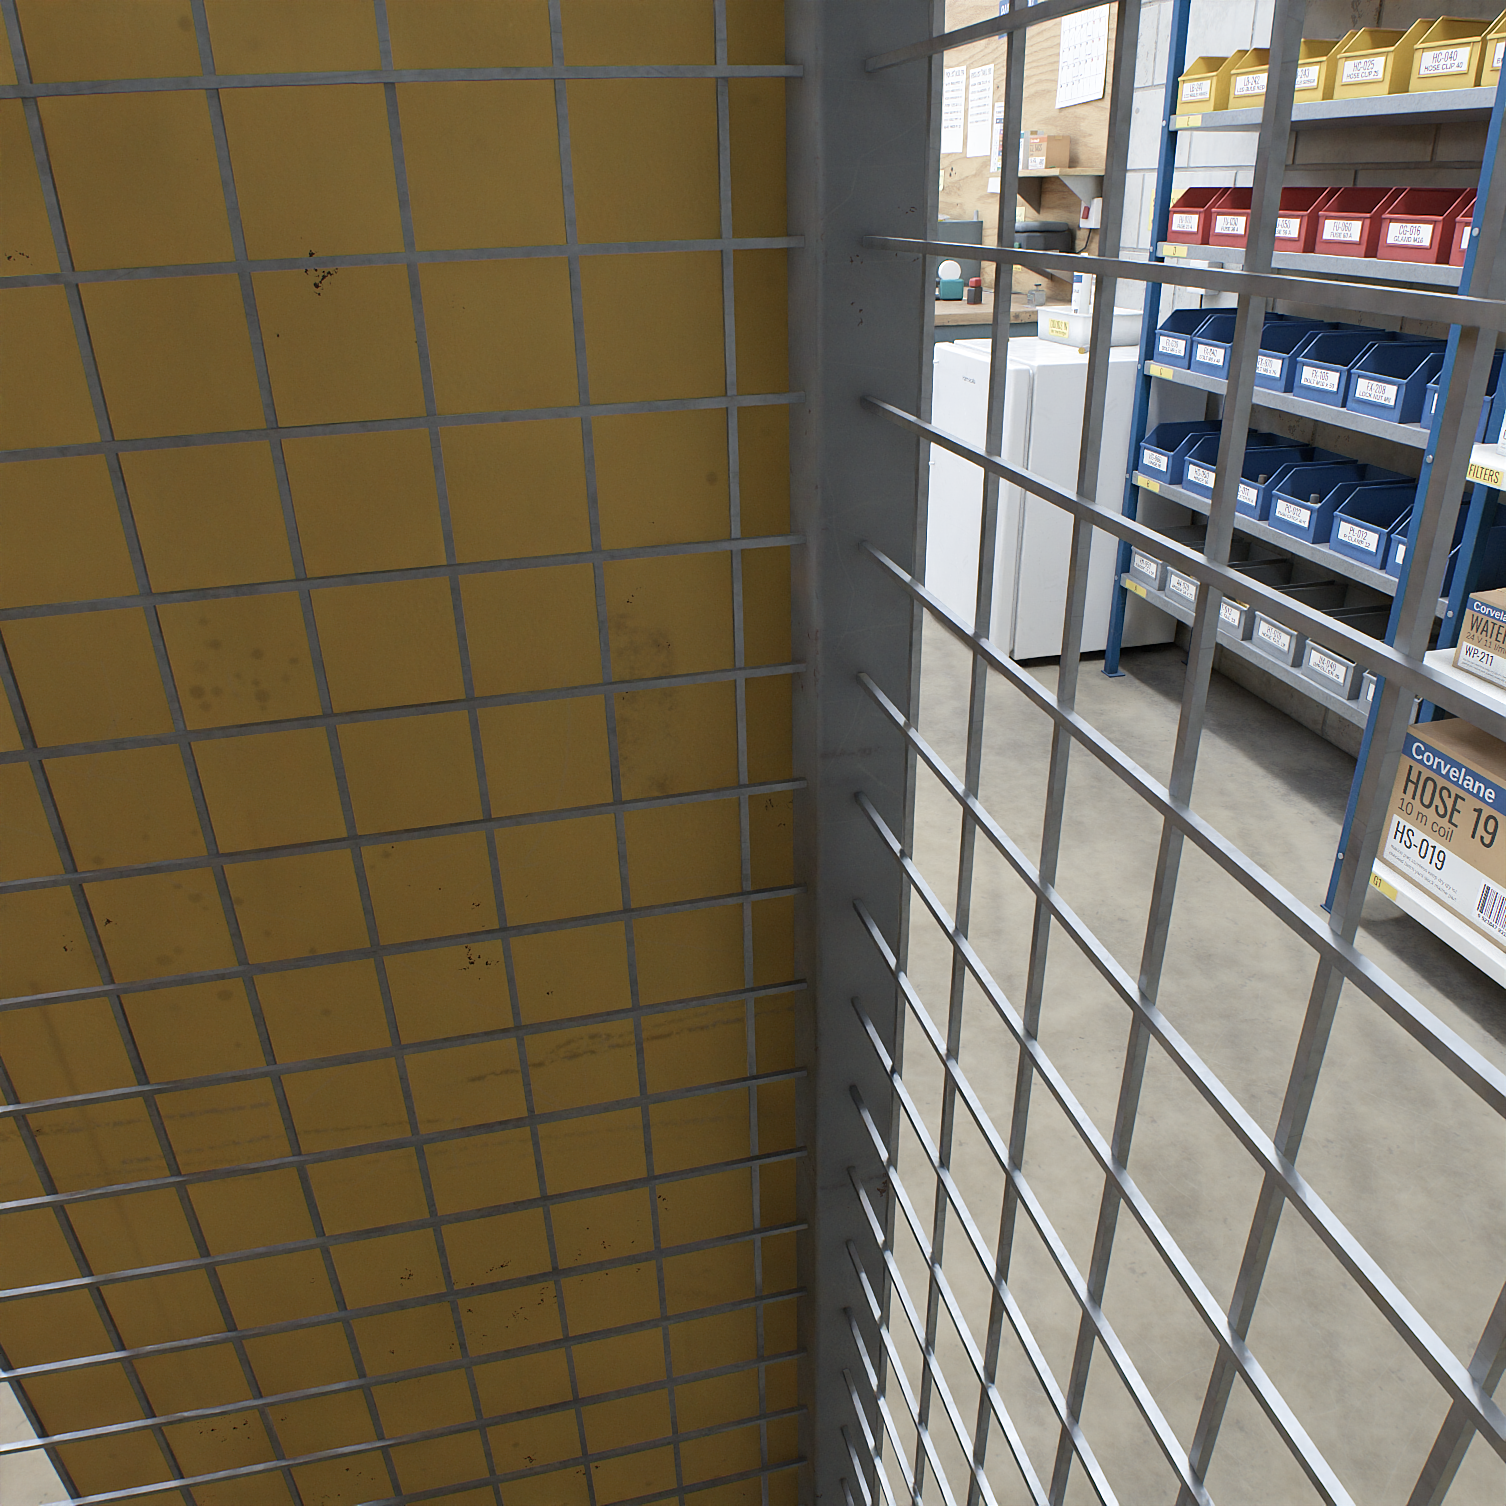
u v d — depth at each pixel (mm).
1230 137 2872
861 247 361
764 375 440
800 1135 557
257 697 447
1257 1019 1894
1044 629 3238
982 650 311
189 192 369
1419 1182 1567
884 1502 1200
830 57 335
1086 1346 307
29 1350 557
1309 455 2644
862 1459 641
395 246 391
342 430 362
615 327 420
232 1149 534
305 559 429
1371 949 2056
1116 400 2994
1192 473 2749
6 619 361
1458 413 151
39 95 305
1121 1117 271
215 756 452
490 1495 687
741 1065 585
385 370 408
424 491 429
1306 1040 200
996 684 3196
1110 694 3117
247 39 355
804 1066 526
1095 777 2685
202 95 359
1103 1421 1274
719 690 493
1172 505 3167
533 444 431
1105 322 238
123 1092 445
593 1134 581
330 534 427
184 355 390
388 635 449
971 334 3469
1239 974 2004
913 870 396
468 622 454
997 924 2162
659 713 490
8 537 400
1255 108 2328
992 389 291
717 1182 616
